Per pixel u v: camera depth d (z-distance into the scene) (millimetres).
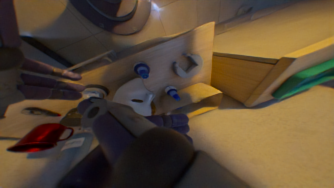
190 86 330
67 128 309
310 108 278
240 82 302
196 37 209
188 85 338
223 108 373
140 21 670
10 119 233
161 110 423
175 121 74
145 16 656
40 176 314
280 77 200
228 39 378
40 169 323
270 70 207
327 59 199
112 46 773
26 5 509
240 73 281
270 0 855
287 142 237
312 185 179
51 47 669
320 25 232
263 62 213
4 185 255
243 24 494
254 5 848
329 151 204
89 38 691
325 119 248
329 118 247
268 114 302
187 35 200
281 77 202
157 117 71
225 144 276
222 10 804
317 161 199
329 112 256
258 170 216
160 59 225
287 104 307
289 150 225
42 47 624
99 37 704
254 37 308
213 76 415
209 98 377
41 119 262
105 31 687
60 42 662
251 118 309
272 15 449
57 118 276
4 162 275
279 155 223
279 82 222
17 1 492
